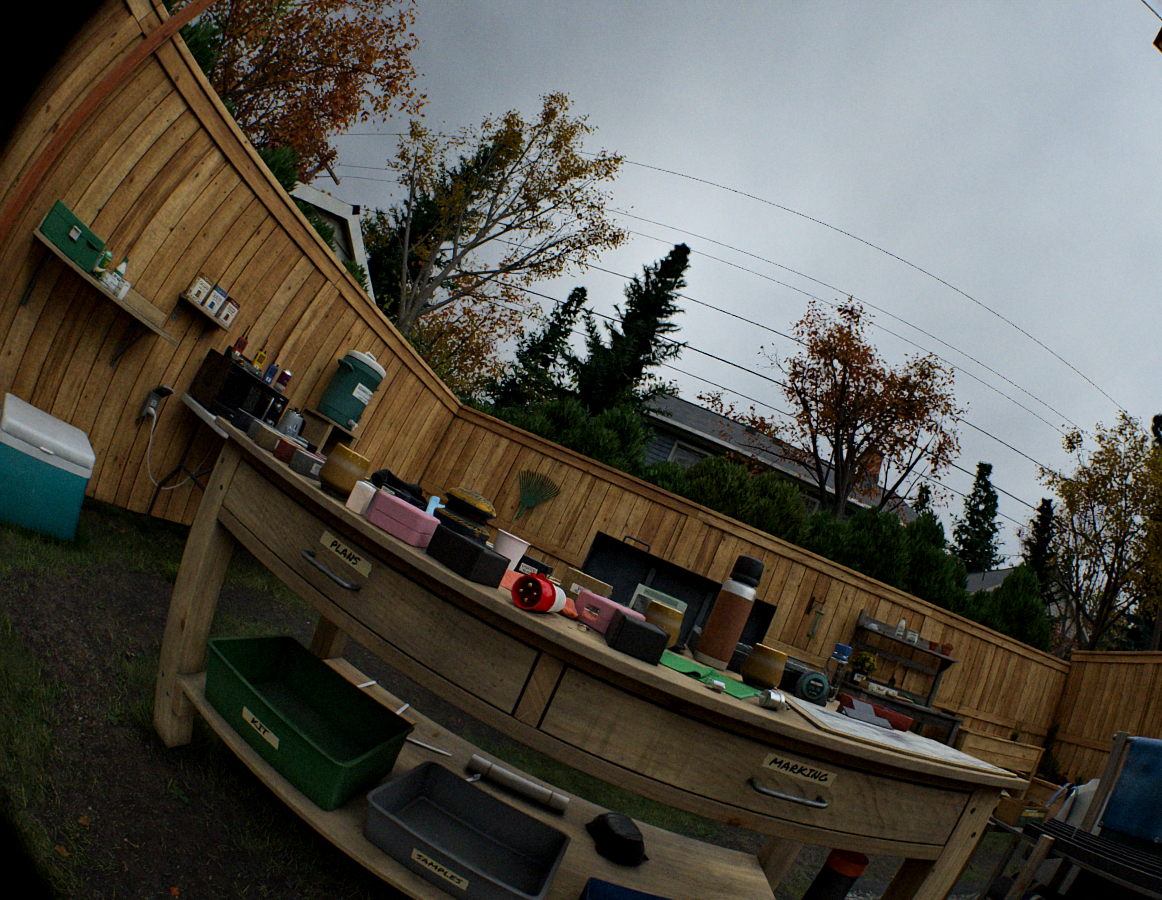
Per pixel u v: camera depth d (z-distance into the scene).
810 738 0.539
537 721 0.582
